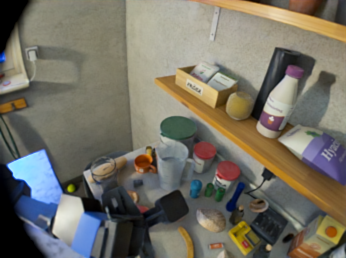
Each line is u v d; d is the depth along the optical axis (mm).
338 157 374
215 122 510
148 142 1497
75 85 1164
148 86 1203
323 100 483
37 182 610
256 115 551
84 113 1310
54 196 586
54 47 963
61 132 1251
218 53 701
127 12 1128
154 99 1196
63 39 976
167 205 301
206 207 685
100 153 1599
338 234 447
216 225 609
